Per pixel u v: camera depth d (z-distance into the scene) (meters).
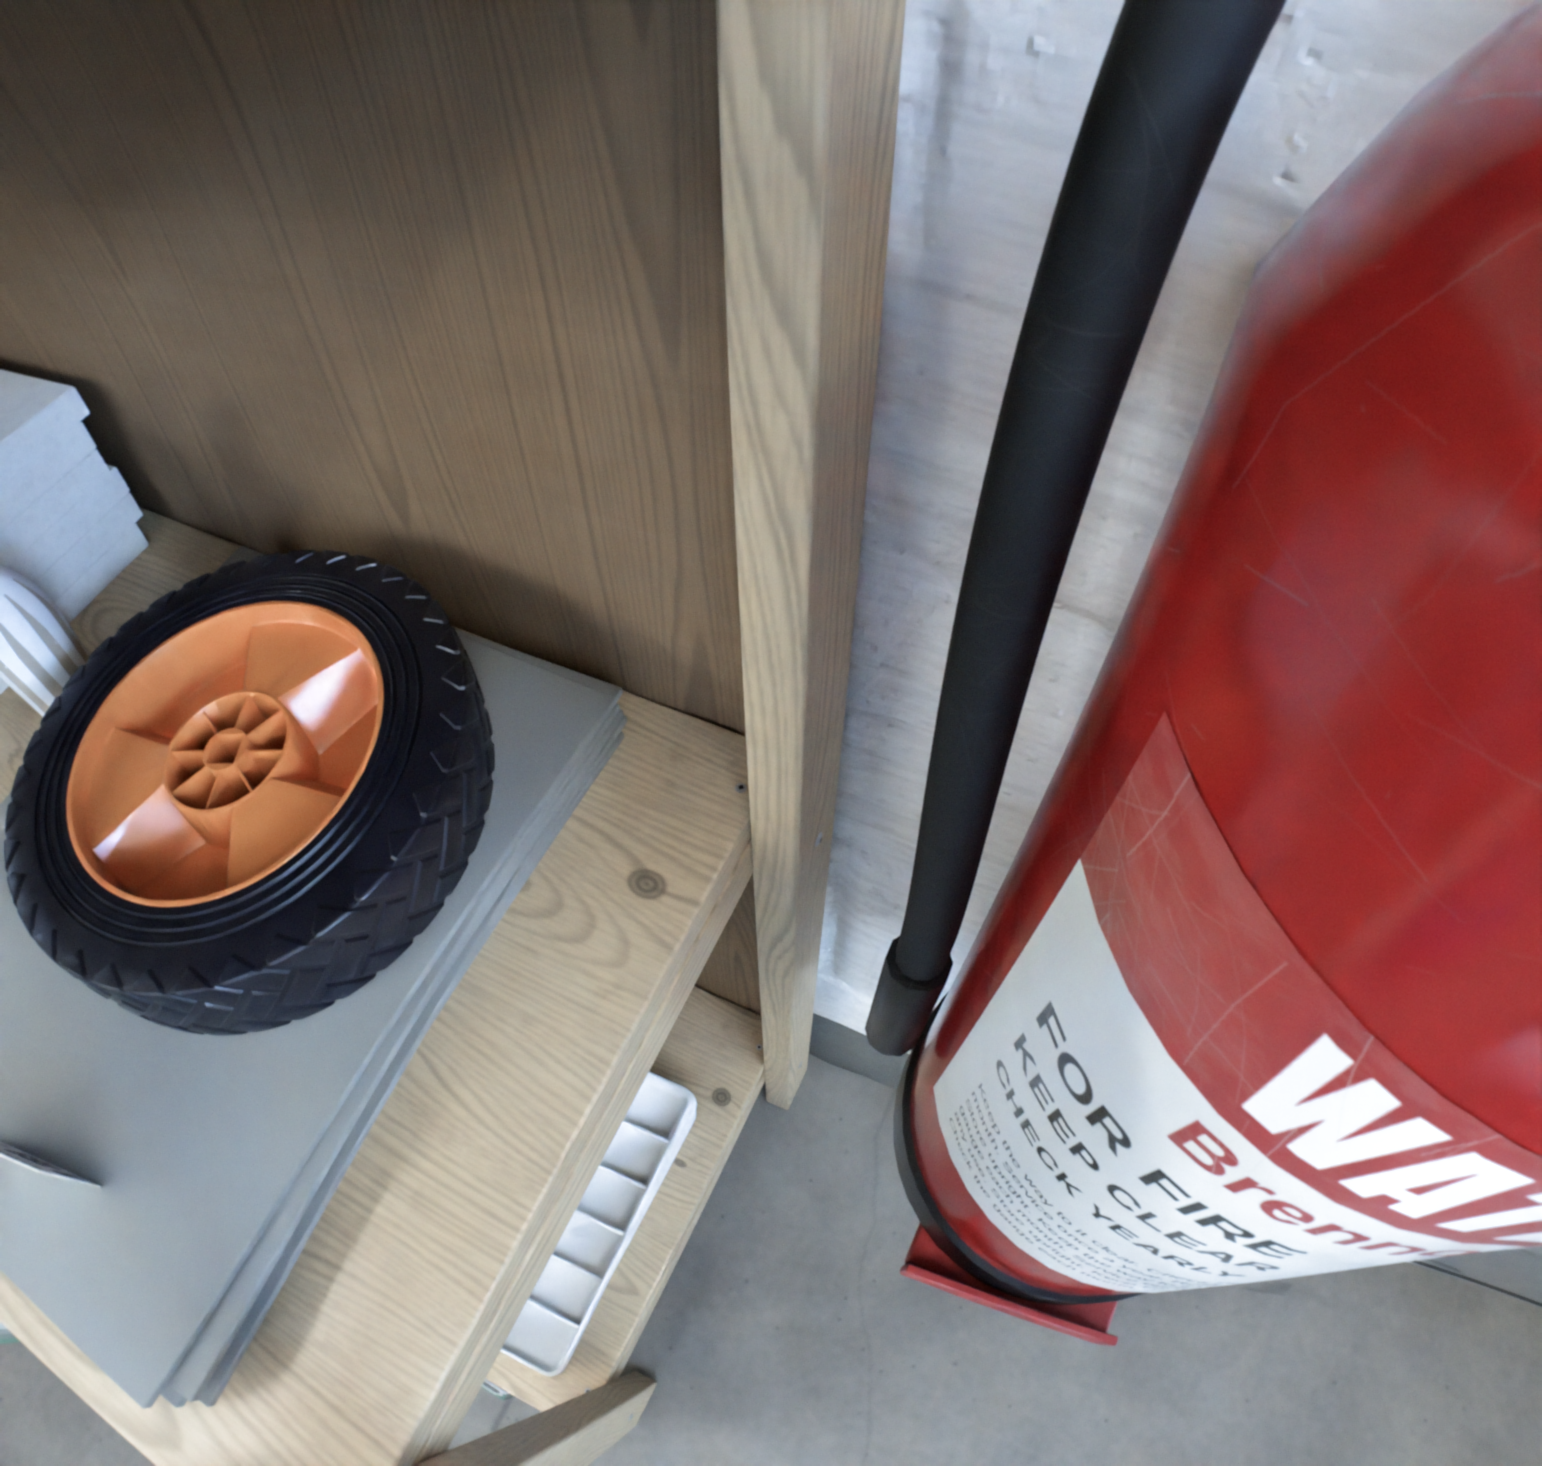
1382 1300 0.627
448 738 0.289
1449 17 0.120
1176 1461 0.566
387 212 0.234
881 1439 0.590
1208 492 0.099
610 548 0.319
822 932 0.559
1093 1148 0.160
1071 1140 0.168
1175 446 0.216
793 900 0.389
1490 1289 0.621
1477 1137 0.079
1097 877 0.135
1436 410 0.061
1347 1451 0.559
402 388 0.296
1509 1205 0.085
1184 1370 0.609
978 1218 0.260
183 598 0.329
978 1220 0.261
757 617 0.250
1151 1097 0.132
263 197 0.245
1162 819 0.112
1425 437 0.062
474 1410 0.594
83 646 0.374
